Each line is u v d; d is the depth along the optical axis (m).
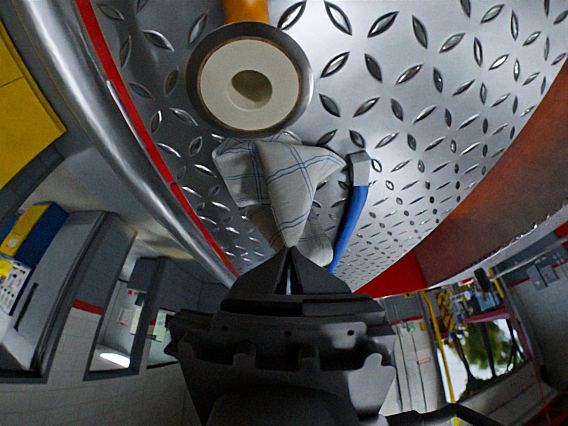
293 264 0.100
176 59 0.099
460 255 0.708
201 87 0.068
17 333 0.778
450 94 0.106
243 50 0.056
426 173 0.179
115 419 1.109
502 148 0.135
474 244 0.624
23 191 0.836
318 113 0.135
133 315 4.934
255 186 0.198
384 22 0.078
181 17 0.077
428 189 0.201
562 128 0.207
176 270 3.393
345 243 0.276
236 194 0.202
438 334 2.521
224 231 0.284
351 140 0.154
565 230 1.832
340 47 0.095
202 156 0.169
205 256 0.177
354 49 0.095
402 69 0.100
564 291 1.584
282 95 0.076
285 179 0.134
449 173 0.176
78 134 1.062
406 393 2.371
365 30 0.084
